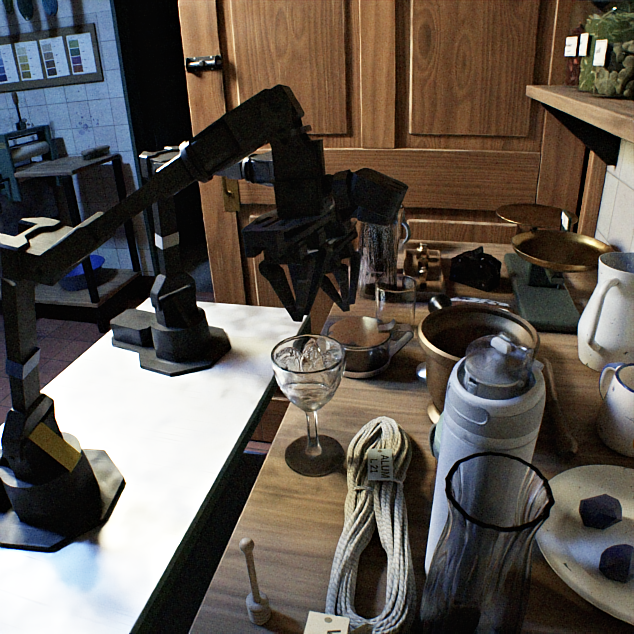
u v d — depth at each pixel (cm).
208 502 75.0
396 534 47.6
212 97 134.1
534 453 59.8
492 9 110.1
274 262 48.7
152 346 112.7
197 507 71.8
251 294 161.6
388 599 41.9
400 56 120.3
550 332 85.7
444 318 66.9
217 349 110.5
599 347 71.4
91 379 102.9
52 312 297.8
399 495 52.4
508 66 115.0
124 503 72.5
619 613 38.9
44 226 55.3
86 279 257.1
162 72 543.3
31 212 275.3
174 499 73.3
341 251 76.2
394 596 41.6
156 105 562.7
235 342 114.7
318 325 160.3
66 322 285.0
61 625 54.9
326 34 120.9
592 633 39.4
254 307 130.3
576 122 107.3
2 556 63.5
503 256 118.3
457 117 123.2
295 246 47.2
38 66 261.9
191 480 76.8
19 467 65.1
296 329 119.0
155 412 92.5
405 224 118.8
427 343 59.3
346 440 64.2
